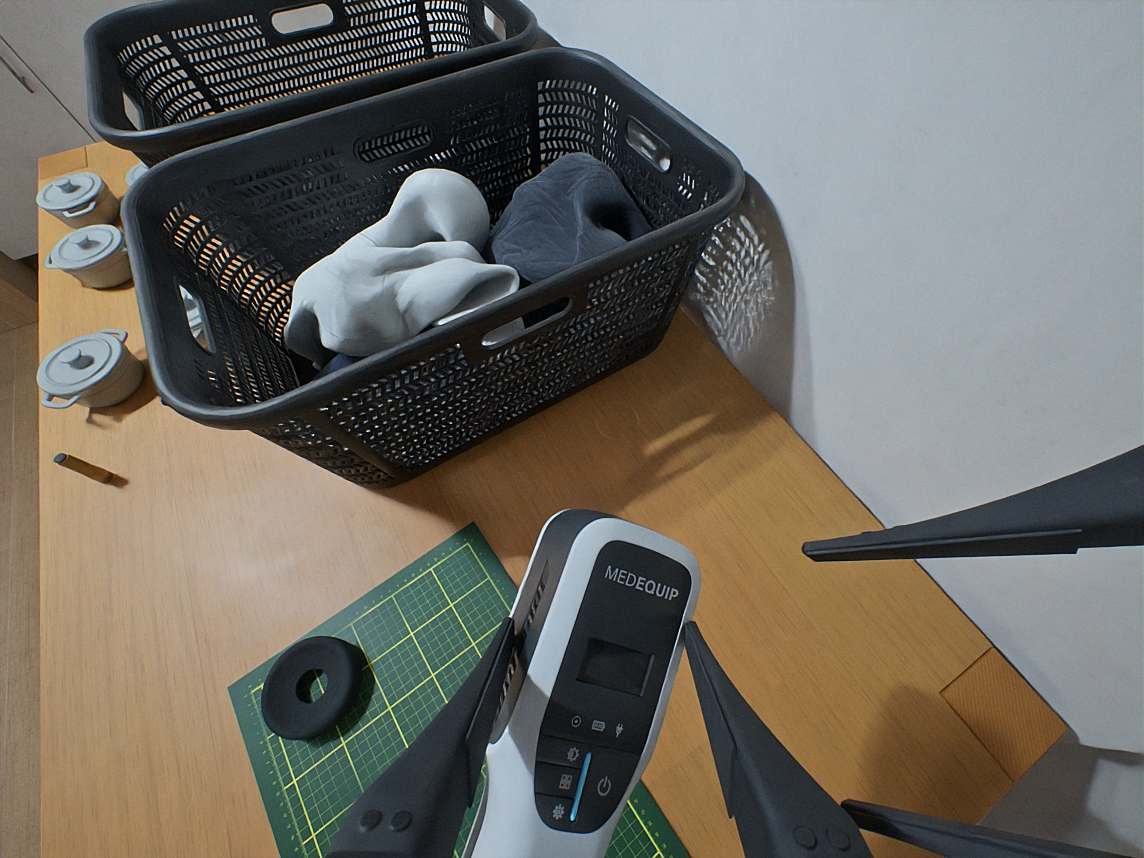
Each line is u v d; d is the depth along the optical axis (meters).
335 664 0.482
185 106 0.791
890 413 0.523
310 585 0.541
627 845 0.424
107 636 0.515
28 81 1.394
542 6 0.763
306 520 0.580
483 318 0.395
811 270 0.530
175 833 0.432
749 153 0.533
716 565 0.551
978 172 0.354
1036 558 0.450
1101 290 0.324
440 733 0.129
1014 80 0.315
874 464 0.578
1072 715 0.492
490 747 0.174
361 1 0.814
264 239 0.605
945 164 0.371
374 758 0.457
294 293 0.534
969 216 0.372
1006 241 0.358
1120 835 0.600
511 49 0.647
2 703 1.135
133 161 0.959
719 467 0.614
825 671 0.496
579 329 0.522
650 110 0.574
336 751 0.460
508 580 0.540
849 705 0.480
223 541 0.567
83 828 0.434
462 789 0.125
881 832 0.119
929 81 0.356
